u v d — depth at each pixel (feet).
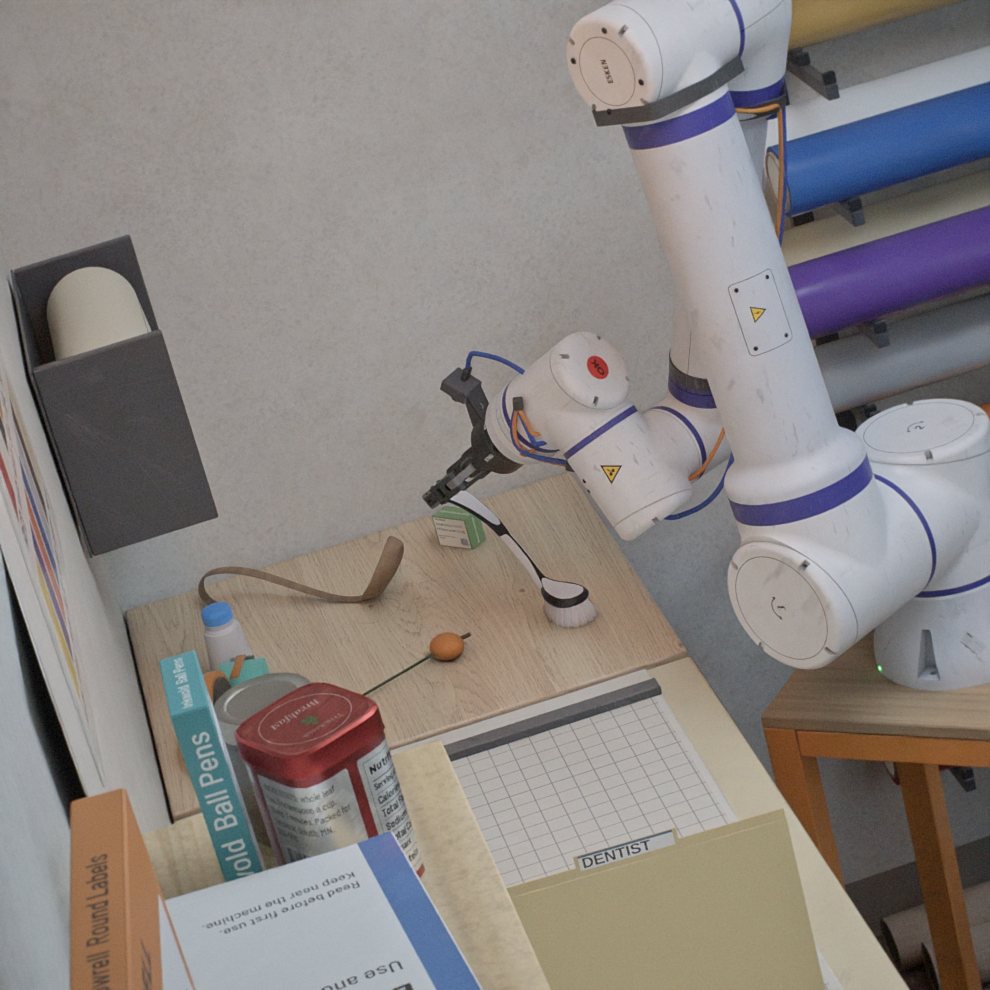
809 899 9.422
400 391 12.709
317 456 12.739
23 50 11.800
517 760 10.591
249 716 5.546
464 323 12.655
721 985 8.617
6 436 8.051
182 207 12.192
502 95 12.309
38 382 10.572
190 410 12.535
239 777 5.589
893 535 10.106
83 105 11.939
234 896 5.121
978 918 13.843
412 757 5.890
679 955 8.554
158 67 11.948
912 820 11.968
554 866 9.868
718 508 13.250
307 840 5.309
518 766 10.549
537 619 11.717
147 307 11.879
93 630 9.786
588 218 12.597
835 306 11.944
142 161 12.081
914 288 11.991
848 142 11.754
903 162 11.783
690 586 13.368
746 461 9.986
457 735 10.873
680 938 8.531
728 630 13.496
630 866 8.409
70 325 11.116
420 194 12.395
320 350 12.560
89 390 10.626
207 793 5.253
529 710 10.915
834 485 9.895
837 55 12.561
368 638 11.929
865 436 10.537
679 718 10.710
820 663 10.076
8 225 12.059
